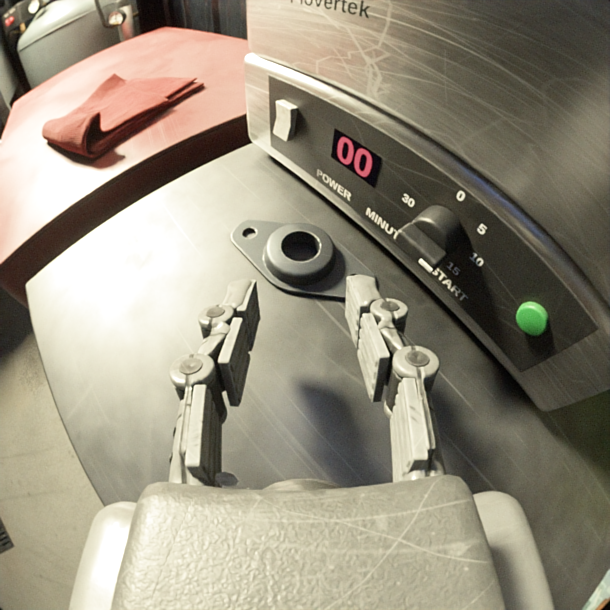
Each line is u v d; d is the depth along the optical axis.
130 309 0.182
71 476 0.811
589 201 0.071
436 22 0.074
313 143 0.183
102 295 0.186
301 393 0.163
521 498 0.129
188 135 0.263
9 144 0.305
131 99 0.295
